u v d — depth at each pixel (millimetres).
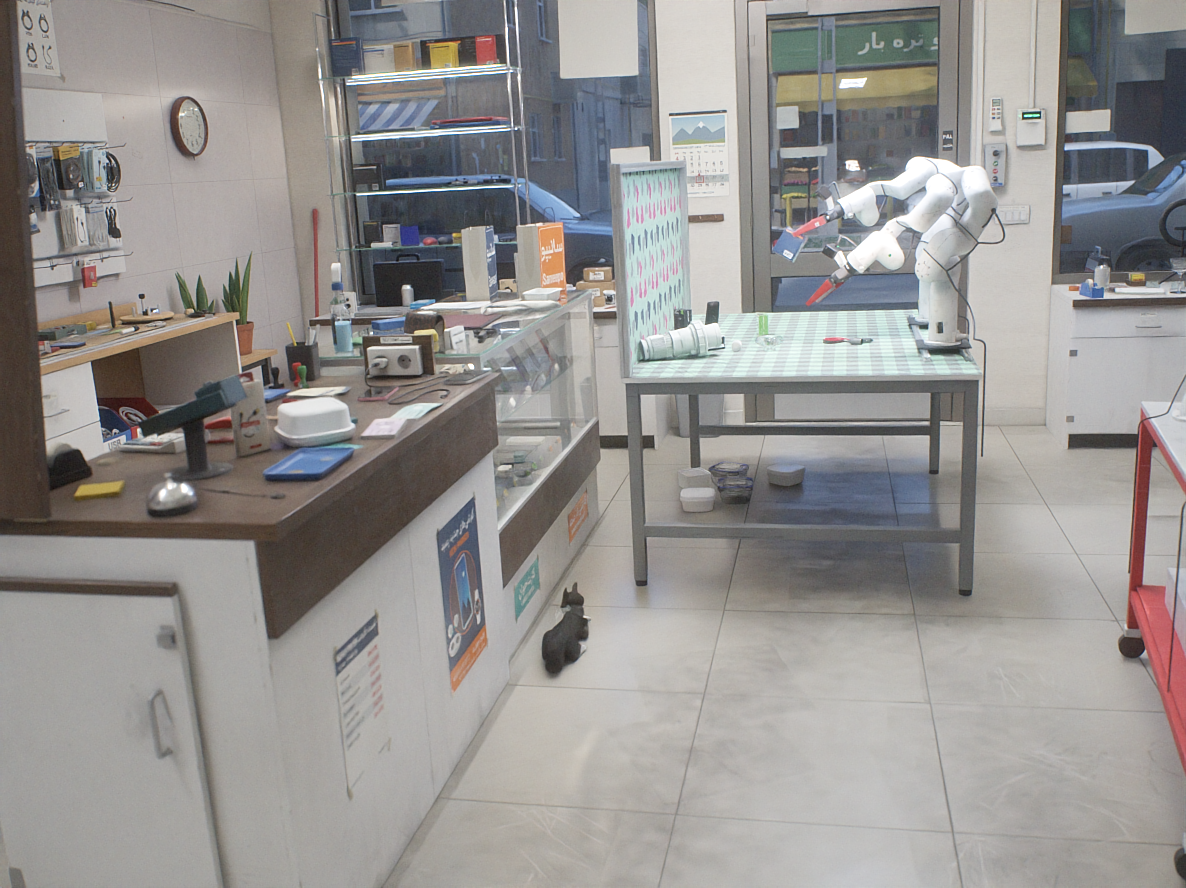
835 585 3813
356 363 3124
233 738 1909
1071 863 2265
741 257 5994
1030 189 5549
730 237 5912
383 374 3027
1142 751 2664
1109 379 5197
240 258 5832
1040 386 5768
